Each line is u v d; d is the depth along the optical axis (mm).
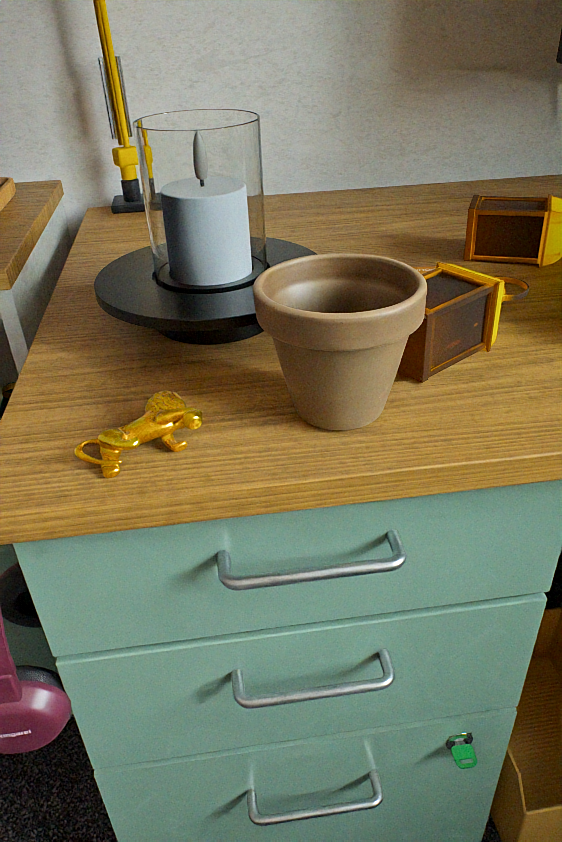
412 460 433
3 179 888
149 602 502
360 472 425
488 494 489
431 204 930
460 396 498
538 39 964
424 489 437
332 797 699
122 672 543
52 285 857
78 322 635
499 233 713
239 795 672
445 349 522
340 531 489
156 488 418
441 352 520
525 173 1071
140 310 534
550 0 939
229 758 633
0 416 1019
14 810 974
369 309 480
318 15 910
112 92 887
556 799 956
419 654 584
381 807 726
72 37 886
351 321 387
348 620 553
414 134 1014
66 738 1066
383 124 1000
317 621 541
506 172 1065
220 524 469
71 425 483
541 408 480
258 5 894
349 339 394
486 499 491
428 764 689
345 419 451
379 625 554
